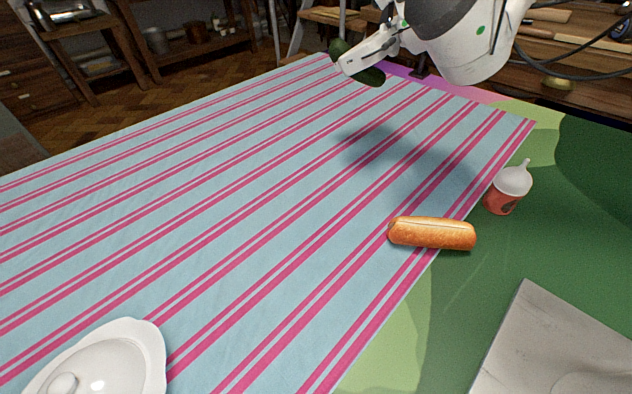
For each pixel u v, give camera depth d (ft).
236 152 2.313
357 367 1.198
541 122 2.514
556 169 2.061
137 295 1.452
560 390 1.060
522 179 1.566
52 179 2.132
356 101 2.881
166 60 8.865
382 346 1.254
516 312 1.307
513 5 1.119
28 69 6.877
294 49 6.136
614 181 1.956
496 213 1.761
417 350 1.238
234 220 1.794
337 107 2.803
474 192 1.912
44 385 1.000
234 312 1.376
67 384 0.934
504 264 1.525
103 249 1.663
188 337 1.300
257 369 1.200
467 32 1.034
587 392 0.963
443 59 1.183
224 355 1.242
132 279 1.518
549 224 1.708
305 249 1.624
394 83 3.158
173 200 1.937
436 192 1.922
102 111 7.938
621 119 2.789
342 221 1.764
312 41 11.797
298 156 2.251
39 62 6.952
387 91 3.022
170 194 1.980
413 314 1.349
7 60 6.560
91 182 2.095
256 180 2.060
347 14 5.025
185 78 9.418
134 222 1.805
